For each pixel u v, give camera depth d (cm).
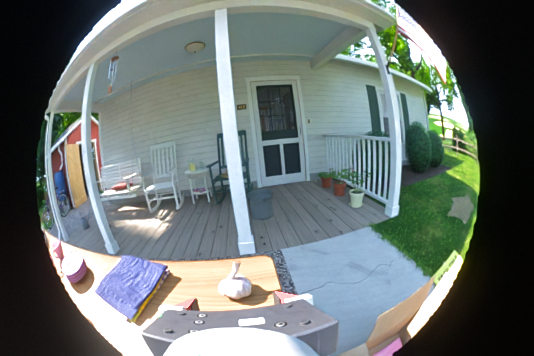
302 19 159.0
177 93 312.6
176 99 315.1
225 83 129.1
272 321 9.3
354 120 357.5
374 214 190.0
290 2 111.2
